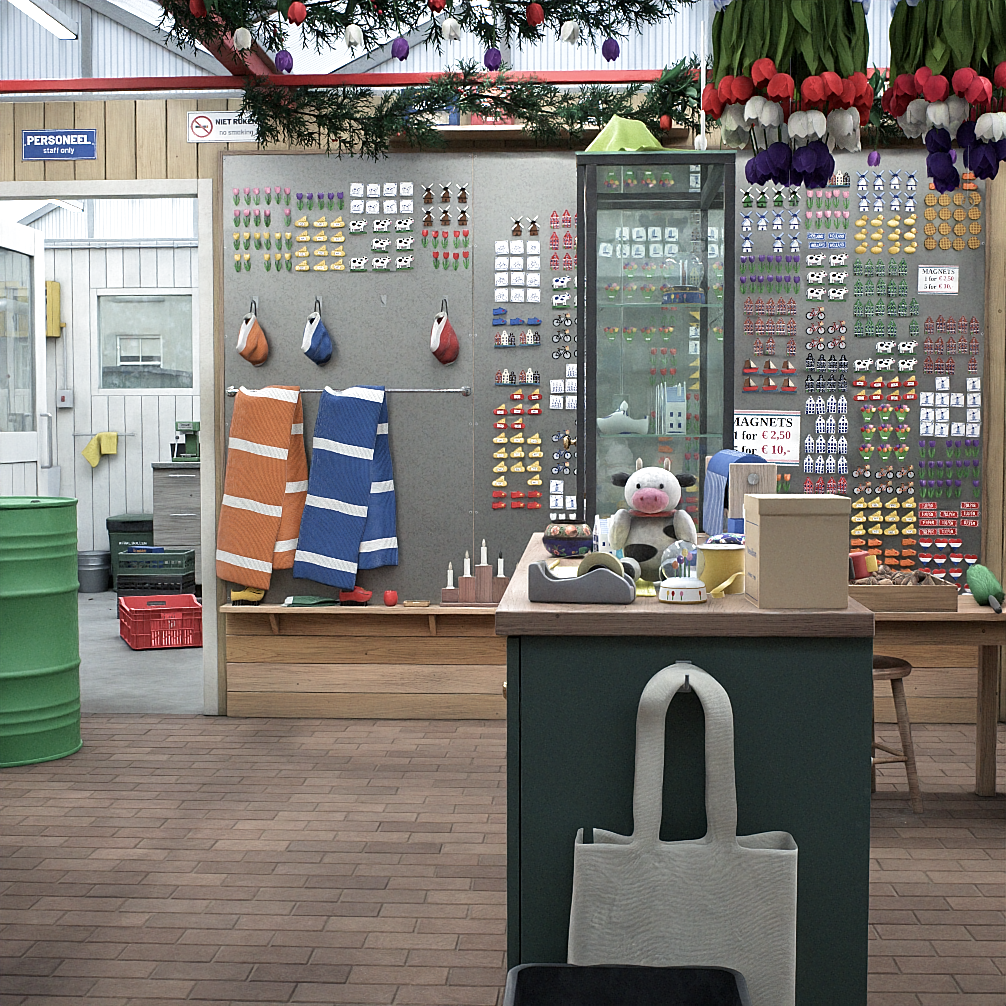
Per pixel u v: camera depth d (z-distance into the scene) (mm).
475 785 4782
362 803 4553
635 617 2051
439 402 5789
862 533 5721
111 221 10407
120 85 5082
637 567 2325
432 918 3501
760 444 5732
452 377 5781
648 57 5737
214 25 3613
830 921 2075
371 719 5847
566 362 5756
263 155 5773
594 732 2078
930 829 4246
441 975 3130
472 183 5741
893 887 3720
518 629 2060
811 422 5720
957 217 5642
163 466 9825
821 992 2081
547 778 2085
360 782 4822
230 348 5820
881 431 5702
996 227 5661
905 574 4495
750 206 5683
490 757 5181
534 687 2079
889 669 4347
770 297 5703
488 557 5812
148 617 7617
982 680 4596
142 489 10455
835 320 5695
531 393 5769
